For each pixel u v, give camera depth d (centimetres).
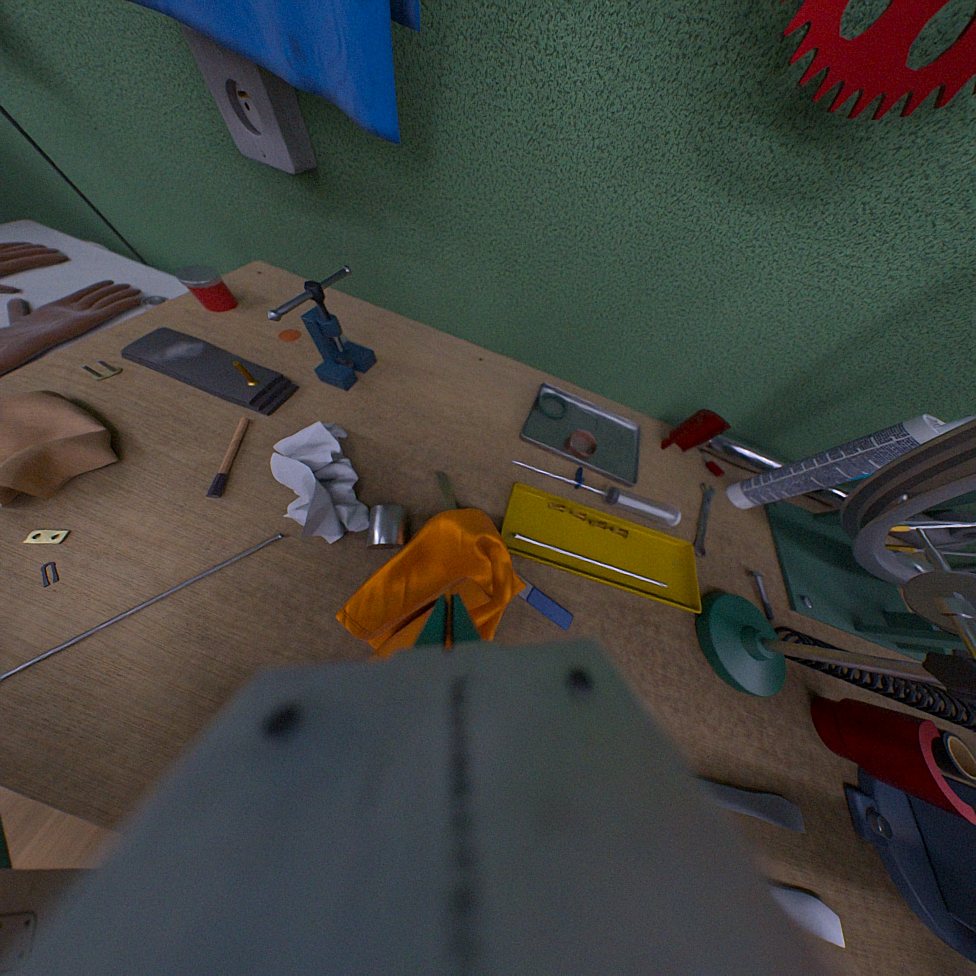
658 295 32.9
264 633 22.7
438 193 31.4
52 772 16.8
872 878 22.9
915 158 19.3
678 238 27.8
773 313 30.4
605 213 28.1
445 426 38.0
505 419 41.1
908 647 34.0
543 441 40.2
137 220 49.9
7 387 28.0
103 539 23.4
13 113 39.4
